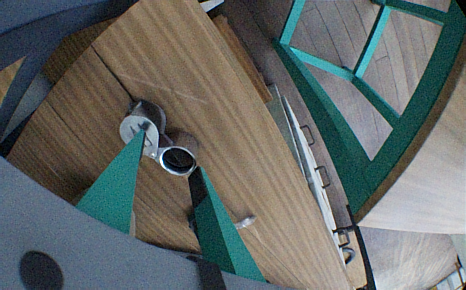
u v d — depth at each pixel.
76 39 0.436
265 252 0.270
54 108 0.164
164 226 0.246
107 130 0.175
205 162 0.190
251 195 0.210
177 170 0.174
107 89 0.154
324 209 0.571
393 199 0.217
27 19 0.064
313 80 0.523
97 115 0.167
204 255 0.108
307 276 0.319
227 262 0.094
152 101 0.160
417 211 0.233
